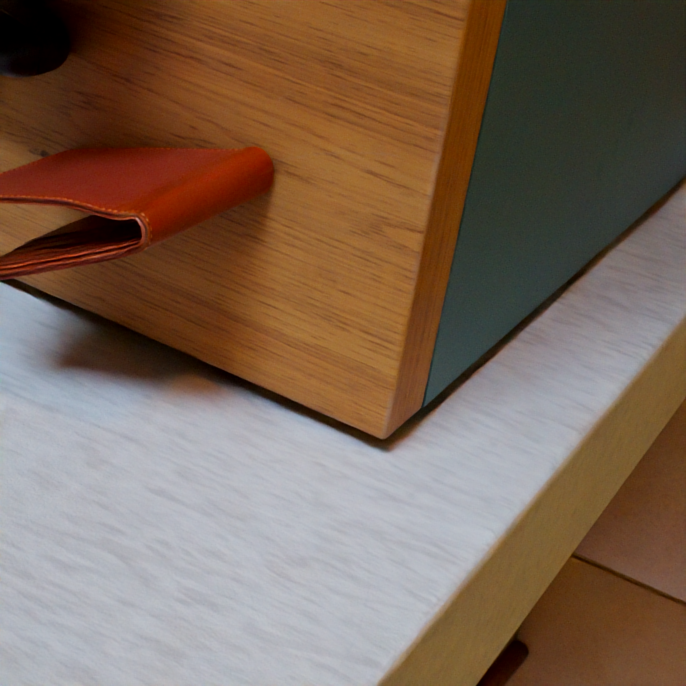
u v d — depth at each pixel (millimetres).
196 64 534
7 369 596
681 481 1534
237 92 530
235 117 535
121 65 554
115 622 460
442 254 541
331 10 491
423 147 497
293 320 566
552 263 708
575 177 681
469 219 555
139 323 615
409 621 486
